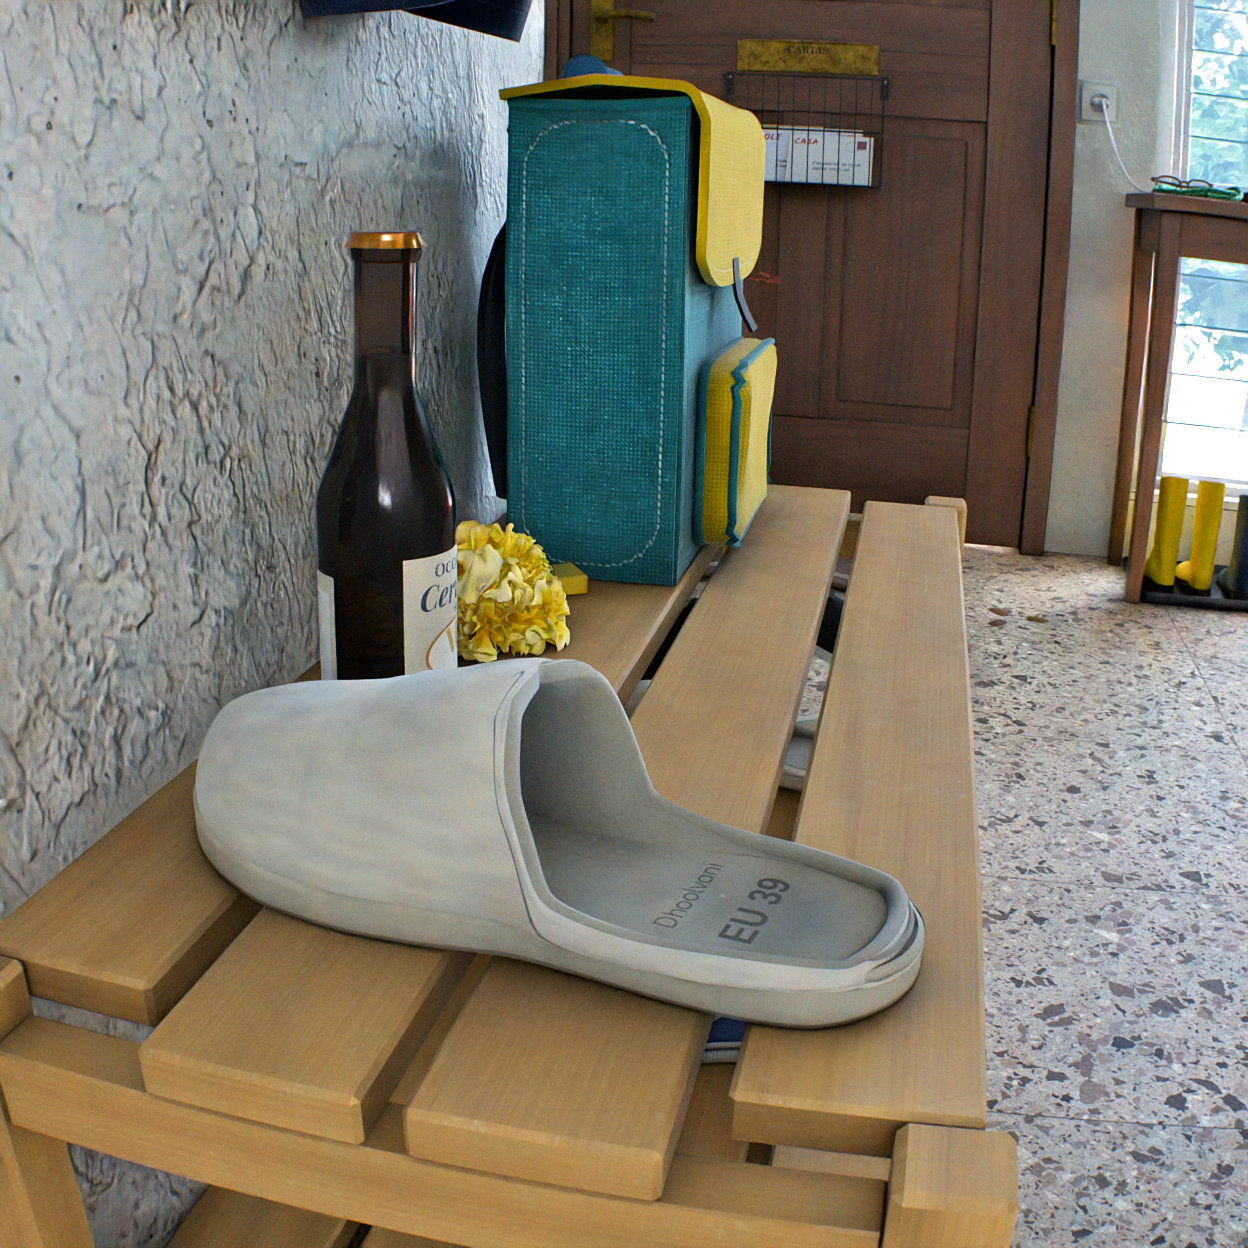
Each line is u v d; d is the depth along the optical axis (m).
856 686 0.616
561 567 0.752
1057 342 2.435
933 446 2.559
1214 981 1.160
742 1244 0.316
